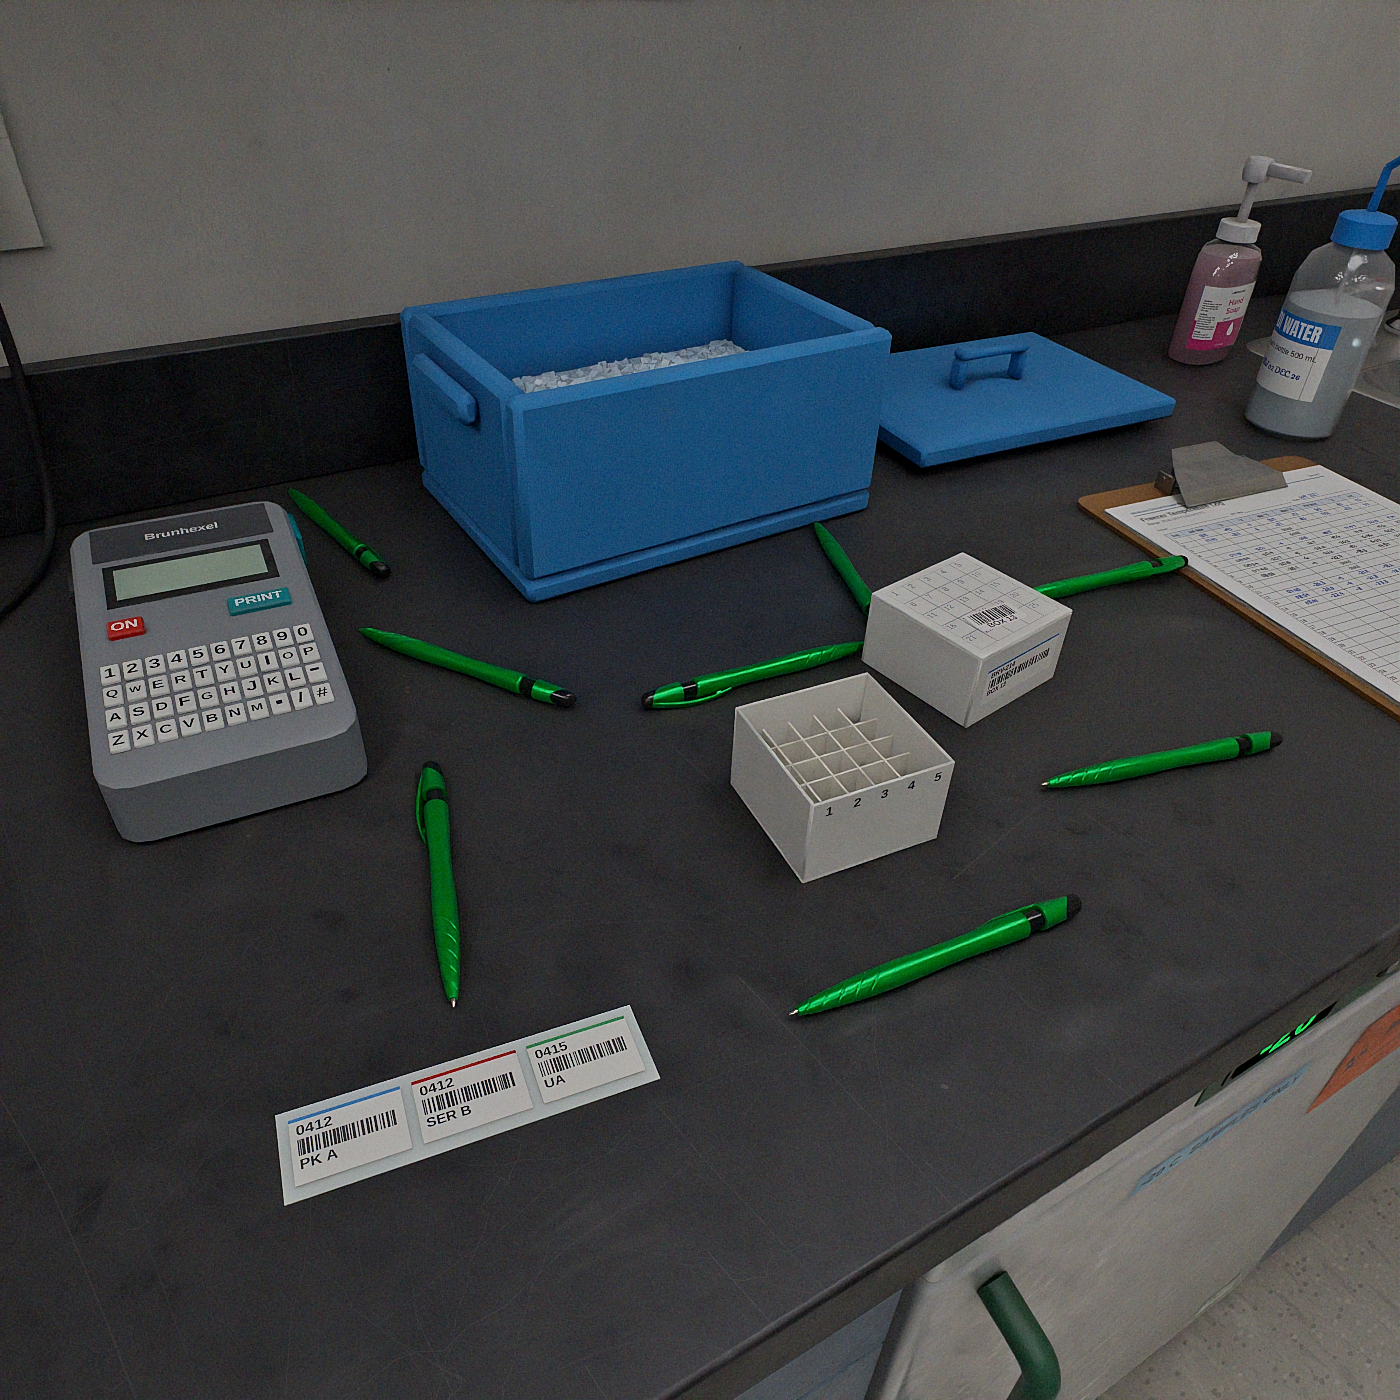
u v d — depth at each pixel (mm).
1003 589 573
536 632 603
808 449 673
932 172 900
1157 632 627
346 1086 374
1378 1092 837
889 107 844
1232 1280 1048
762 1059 389
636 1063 384
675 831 481
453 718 539
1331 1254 1245
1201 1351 1156
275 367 691
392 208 699
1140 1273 732
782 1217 343
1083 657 604
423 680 563
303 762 472
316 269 696
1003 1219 378
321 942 424
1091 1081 387
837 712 509
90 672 486
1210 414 902
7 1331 307
